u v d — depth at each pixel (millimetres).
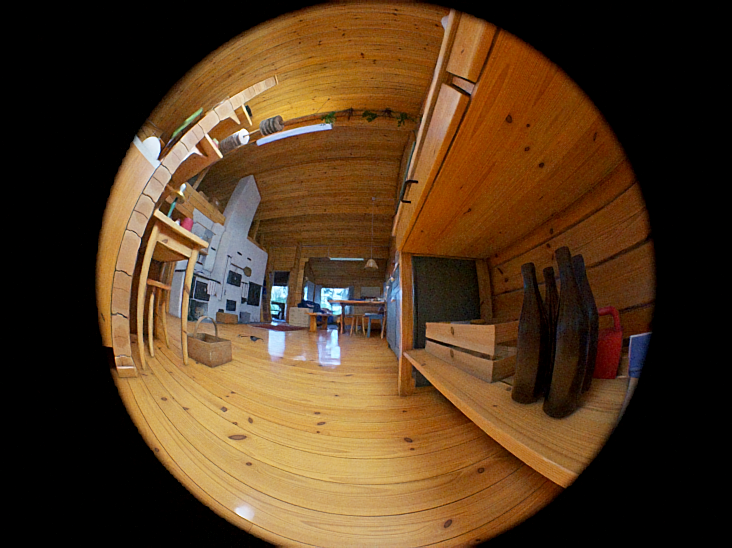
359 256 6007
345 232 5564
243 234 3530
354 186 4149
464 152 236
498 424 112
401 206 638
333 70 787
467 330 367
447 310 843
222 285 2537
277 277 7718
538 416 84
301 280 5697
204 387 314
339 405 544
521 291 566
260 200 4122
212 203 2355
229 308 2709
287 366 938
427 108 227
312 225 5233
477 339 319
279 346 1502
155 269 417
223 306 2545
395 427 400
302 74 733
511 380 221
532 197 289
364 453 269
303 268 5803
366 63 714
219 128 446
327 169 3653
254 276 3804
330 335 3023
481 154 227
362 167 3675
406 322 727
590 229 172
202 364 484
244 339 1443
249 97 371
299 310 4528
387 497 115
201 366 458
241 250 3158
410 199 518
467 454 208
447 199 399
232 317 2454
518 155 188
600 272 147
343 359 1329
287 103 1243
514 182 268
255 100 887
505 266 685
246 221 3566
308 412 450
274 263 5790
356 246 6092
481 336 306
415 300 848
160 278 448
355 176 3891
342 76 928
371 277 7789
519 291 580
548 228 381
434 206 438
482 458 172
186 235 411
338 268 7216
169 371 218
